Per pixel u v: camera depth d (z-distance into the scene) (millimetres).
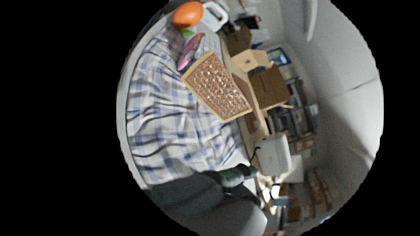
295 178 487
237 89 168
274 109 1834
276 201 301
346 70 492
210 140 167
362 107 336
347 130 710
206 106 187
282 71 2194
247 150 305
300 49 1539
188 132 123
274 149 322
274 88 640
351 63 341
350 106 601
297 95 2039
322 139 1688
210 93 165
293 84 2080
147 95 58
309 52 1240
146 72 51
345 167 560
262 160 335
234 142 246
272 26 1564
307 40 979
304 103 1823
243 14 1086
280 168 302
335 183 648
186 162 94
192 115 144
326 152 1564
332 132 1268
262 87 683
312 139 1809
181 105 124
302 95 1787
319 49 859
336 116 1055
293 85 2081
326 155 1547
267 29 1677
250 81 719
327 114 1432
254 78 705
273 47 2295
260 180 294
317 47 878
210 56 115
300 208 598
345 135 764
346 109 707
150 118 60
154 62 64
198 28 196
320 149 1678
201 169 113
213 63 125
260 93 690
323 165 1543
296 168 486
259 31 1733
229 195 52
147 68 52
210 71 134
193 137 130
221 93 169
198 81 142
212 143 169
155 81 73
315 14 339
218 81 150
